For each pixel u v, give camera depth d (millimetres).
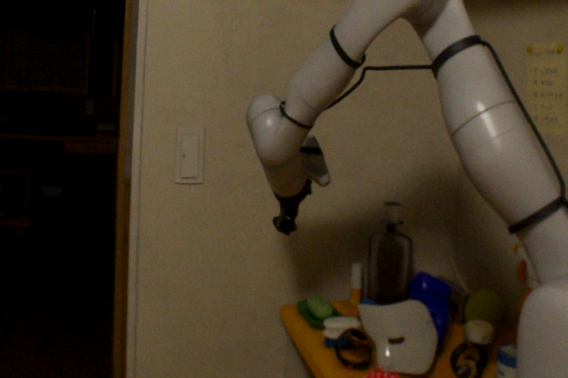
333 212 1415
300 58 1420
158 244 1305
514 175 615
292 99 843
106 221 4878
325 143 1422
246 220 1360
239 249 1350
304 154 1028
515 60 1308
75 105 5064
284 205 1045
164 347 1290
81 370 2512
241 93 1378
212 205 1342
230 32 1381
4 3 5001
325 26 1442
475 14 1479
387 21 751
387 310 1144
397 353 1064
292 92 844
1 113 4899
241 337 1336
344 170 1429
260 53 1396
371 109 1458
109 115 5132
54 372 2468
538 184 611
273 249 1371
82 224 4737
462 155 661
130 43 2486
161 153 1321
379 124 1461
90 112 5087
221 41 1374
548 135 1181
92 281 3565
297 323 1249
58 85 5040
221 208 1347
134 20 2497
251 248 1358
